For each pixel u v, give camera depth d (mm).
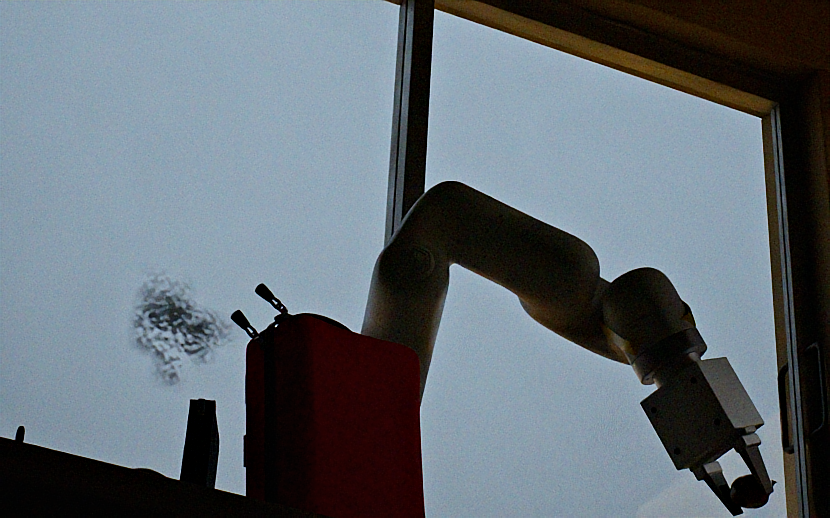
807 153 2947
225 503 1459
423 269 2096
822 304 2792
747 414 2069
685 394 2071
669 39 2953
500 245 2135
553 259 2123
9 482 1401
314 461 1573
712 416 2050
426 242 2123
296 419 1588
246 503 1467
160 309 2415
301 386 1603
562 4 2895
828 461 2667
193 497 1451
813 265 2842
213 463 1545
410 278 2091
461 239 2143
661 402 2088
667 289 2121
